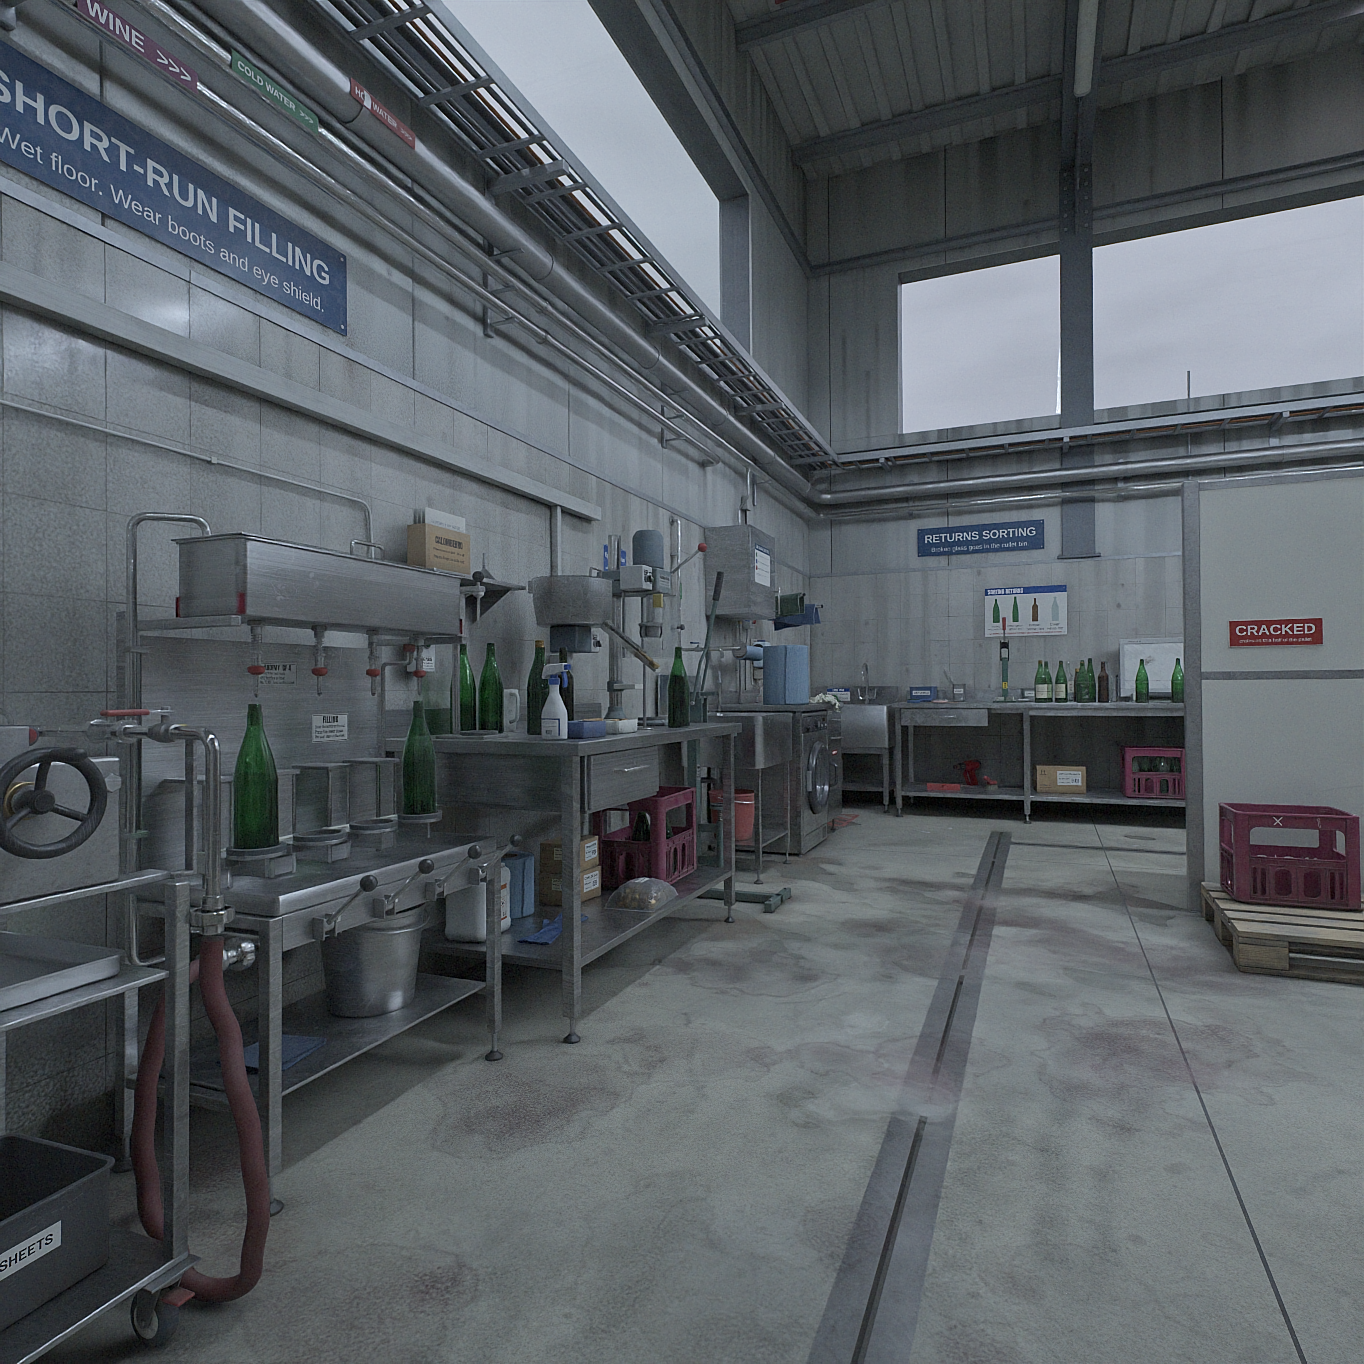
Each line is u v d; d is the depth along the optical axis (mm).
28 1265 1195
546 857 3054
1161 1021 2520
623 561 4203
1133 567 6625
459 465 2949
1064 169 6822
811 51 6140
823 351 7582
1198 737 3720
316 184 2309
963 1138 1872
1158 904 3869
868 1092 2086
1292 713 3590
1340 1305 1371
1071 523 6779
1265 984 2829
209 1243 1541
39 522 1761
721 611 5189
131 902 1719
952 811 6817
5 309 1710
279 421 2314
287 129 2355
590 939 2615
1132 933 3417
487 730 2654
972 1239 1532
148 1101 1436
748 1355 1270
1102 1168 1755
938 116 6728
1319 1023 2503
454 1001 2172
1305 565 3576
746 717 4331
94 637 1858
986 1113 1981
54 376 1791
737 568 5151
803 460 7029
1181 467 6384
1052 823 6185
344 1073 2215
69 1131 1804
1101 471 6578
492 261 3017
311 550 1855
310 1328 1333
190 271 2076
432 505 2891
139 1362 1272
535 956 2453
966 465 7106
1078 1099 2046
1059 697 6233
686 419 4696
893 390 7342
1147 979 2880
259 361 2258
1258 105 6336
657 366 4281
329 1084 2154
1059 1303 1374
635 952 3209
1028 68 6334
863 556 7432
